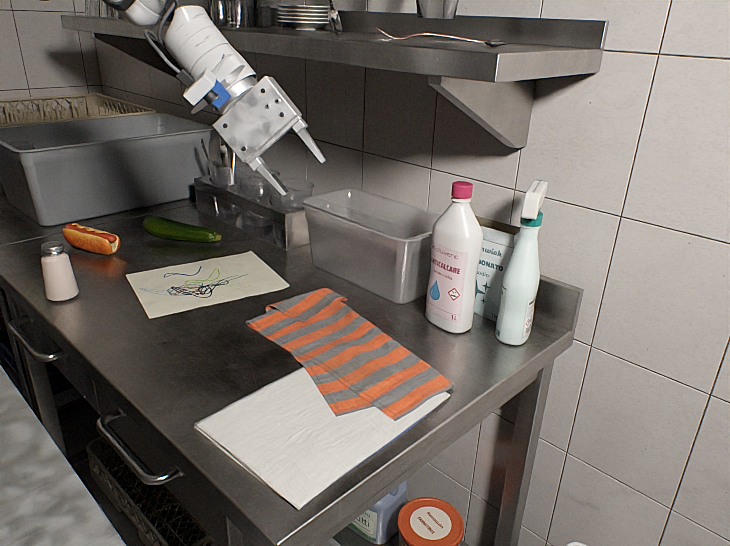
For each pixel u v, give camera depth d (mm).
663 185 905
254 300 1131
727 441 947
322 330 1029
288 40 966
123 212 1575
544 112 1007
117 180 1527
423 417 820
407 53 803
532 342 1022
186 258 1306
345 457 735
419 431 794
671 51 846
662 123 882
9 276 1190
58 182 1423
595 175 975
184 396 847
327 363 920
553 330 1064
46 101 2093
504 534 1279
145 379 882
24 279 1180
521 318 985
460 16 1050
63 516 663
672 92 861
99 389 1047
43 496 688
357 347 960
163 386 867
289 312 1076
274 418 799
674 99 861
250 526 654
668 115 873
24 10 1982
